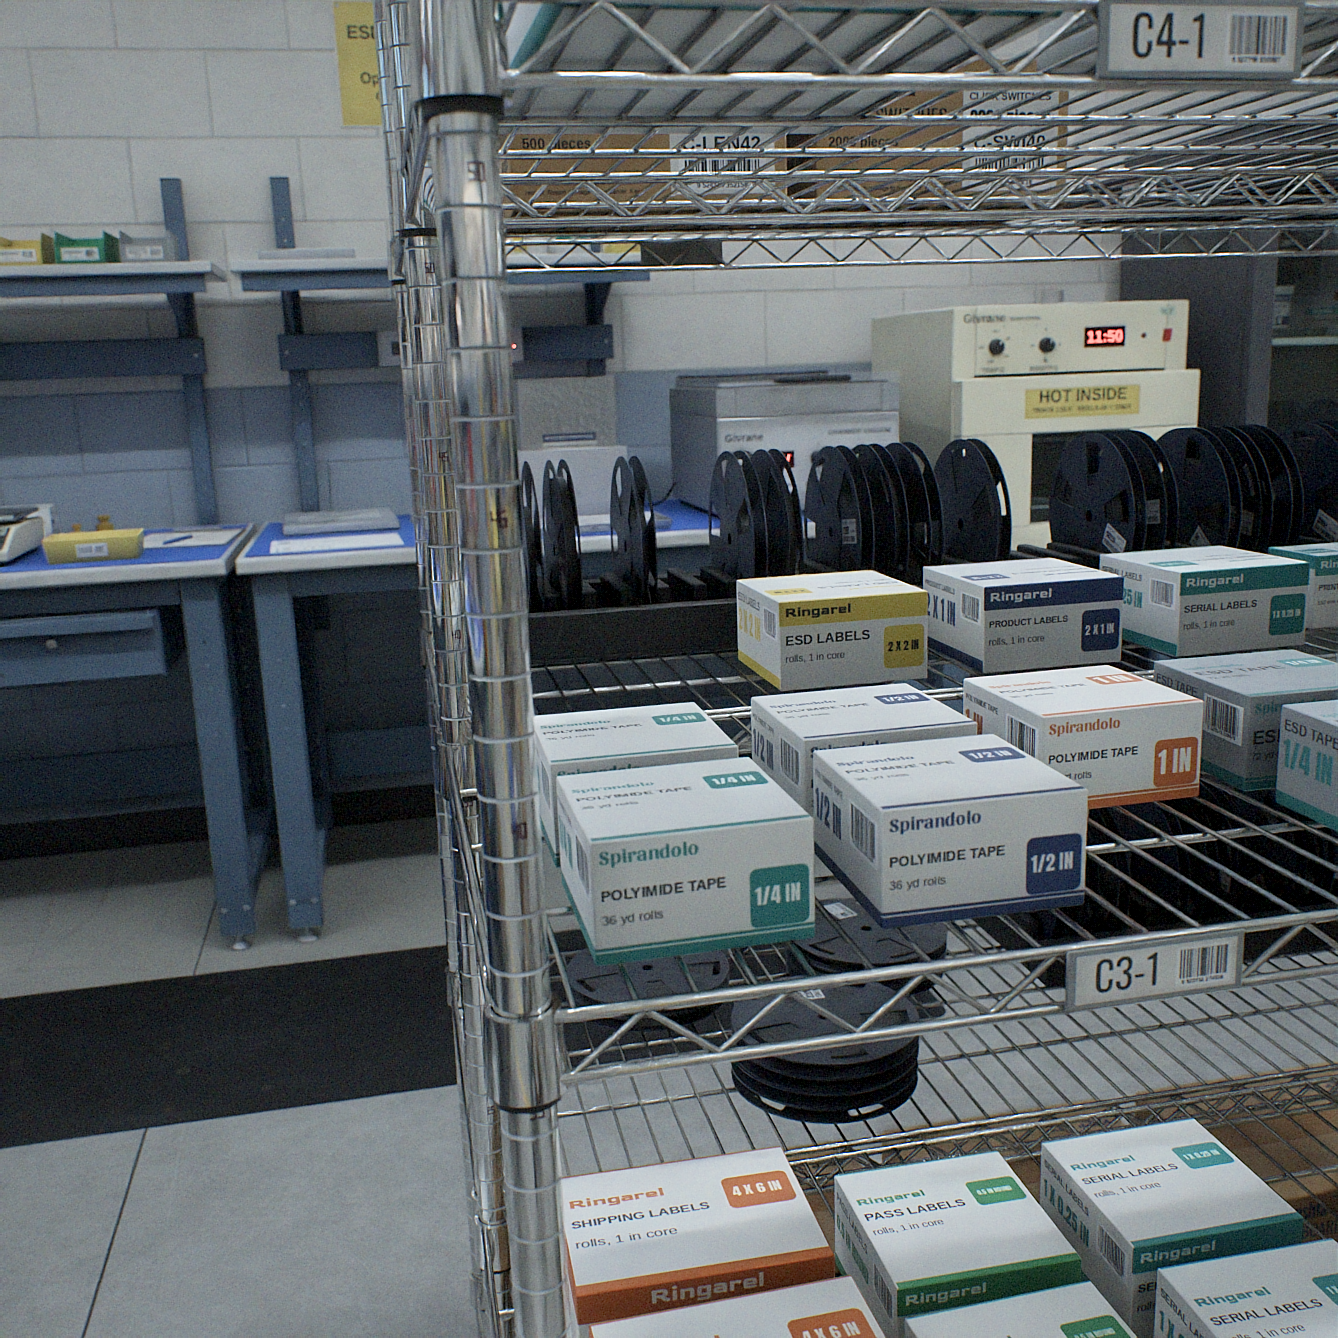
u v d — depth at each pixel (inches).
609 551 115.04
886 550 51.88
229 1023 101.75
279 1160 84.24
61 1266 74.84
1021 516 126.21
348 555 109.12
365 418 138.48
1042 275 150.33
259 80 129.74
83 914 125.05
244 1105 90.30
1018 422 124.14
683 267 55.69
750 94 26.28
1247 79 21.10
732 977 106.19
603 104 27.29
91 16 125.65
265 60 129.48
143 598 107.94
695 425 125.75
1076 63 25.14
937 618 47.78
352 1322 69.50
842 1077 46.32
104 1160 84.98
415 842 141.01
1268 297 126.51
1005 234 58.26
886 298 147.18
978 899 25.02
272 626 110.40
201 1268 74.21
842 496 52.35
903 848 24.49
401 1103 90.33
